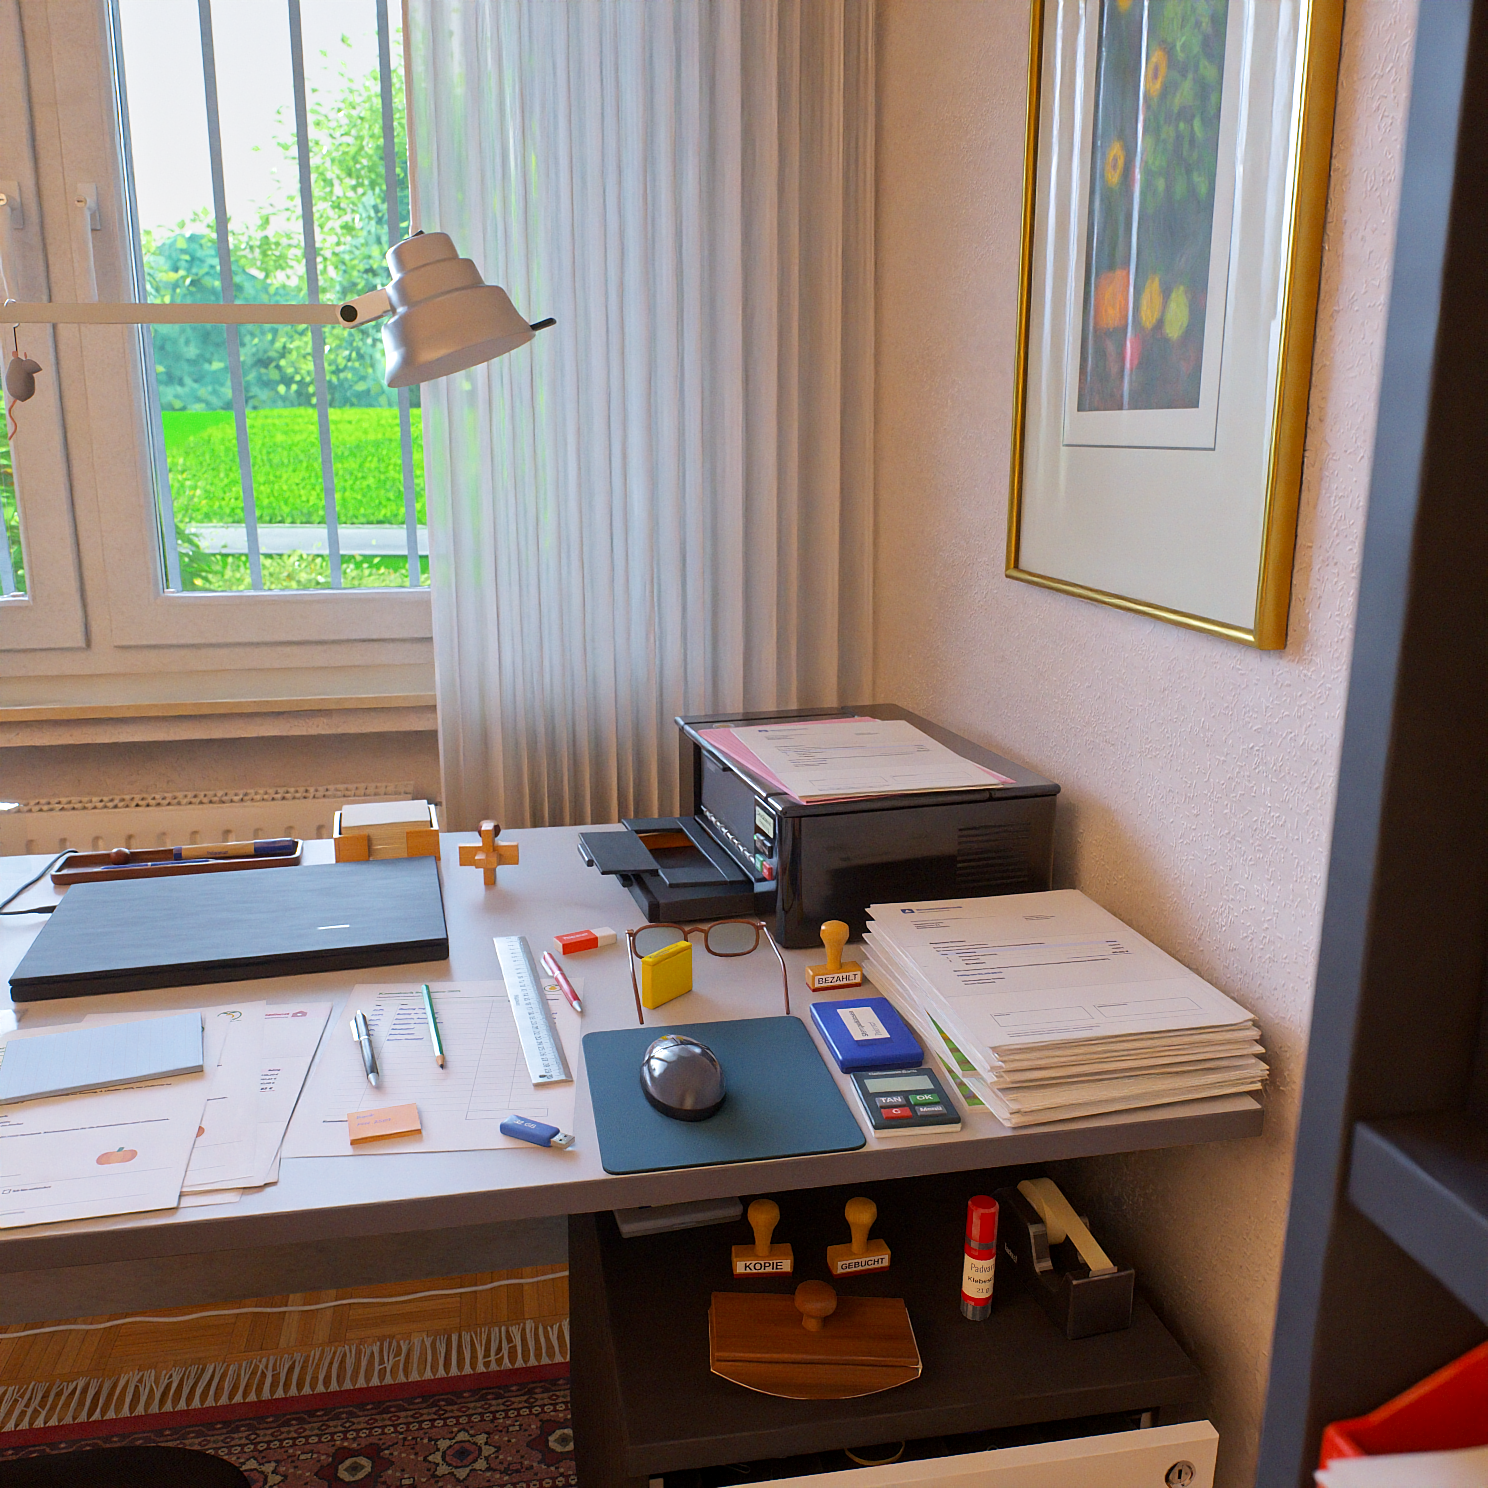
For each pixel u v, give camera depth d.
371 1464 1.603
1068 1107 0.959
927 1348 0.989
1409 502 0.292
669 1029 1.108
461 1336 1.847
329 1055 1.065
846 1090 1.012
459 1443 1.638
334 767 2.301
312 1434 1.651
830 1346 0.935
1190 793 1.162
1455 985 0.321
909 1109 0.960
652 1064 0.984
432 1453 1.622
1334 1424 0.343
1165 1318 1.246
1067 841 1.420
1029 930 1.167
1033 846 1.332
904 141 1.851
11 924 1.345
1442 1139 0.314
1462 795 0.309
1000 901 1.239
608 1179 0.892
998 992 1.038
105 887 1.386
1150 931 1.245
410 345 1.169
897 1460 0.971
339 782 2.309
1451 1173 0.299
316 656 2.344
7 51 2.022
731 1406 0.925
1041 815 1.327
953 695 1.753
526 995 1.172
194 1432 1.652
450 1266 1.595
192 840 2.136
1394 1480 0.312
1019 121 1.460
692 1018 1.136
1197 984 1.055
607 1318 1.028
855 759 1.387
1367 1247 0.335
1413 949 0.316
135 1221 0.839
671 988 1.168
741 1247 1.078
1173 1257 1.226
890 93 1.903
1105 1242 1.367
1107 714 1.314
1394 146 0.866
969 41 1.594
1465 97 0.270
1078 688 1.377
